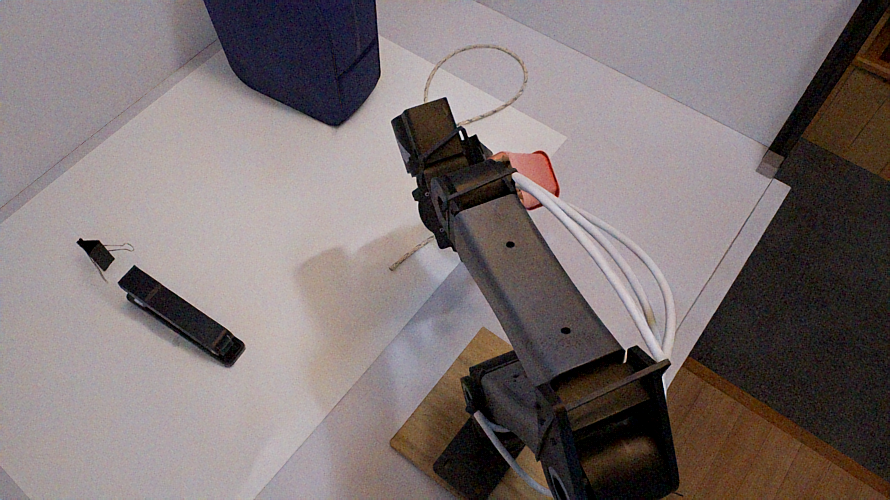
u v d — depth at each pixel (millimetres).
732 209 1007
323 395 875
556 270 505
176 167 1070
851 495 1650
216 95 1147
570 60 1171
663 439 448
